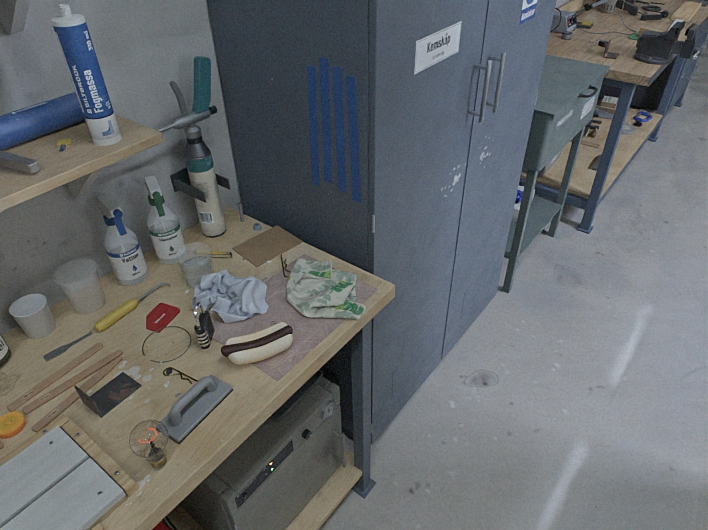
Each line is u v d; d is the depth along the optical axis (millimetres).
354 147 1187
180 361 1081
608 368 2199
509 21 1464
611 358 2241
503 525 1699
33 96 1025
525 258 2789
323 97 1168
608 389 2115
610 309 2476
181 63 1257
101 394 1014
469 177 1651
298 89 1204
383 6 992
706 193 3276
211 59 1320
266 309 1195
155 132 1007
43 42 1004
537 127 2034
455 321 2116
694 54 2362
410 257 1525
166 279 1287
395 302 1560
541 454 1894
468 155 1581
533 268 2722
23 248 1120
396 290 1533
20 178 872
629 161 3274
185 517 1603
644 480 1812
